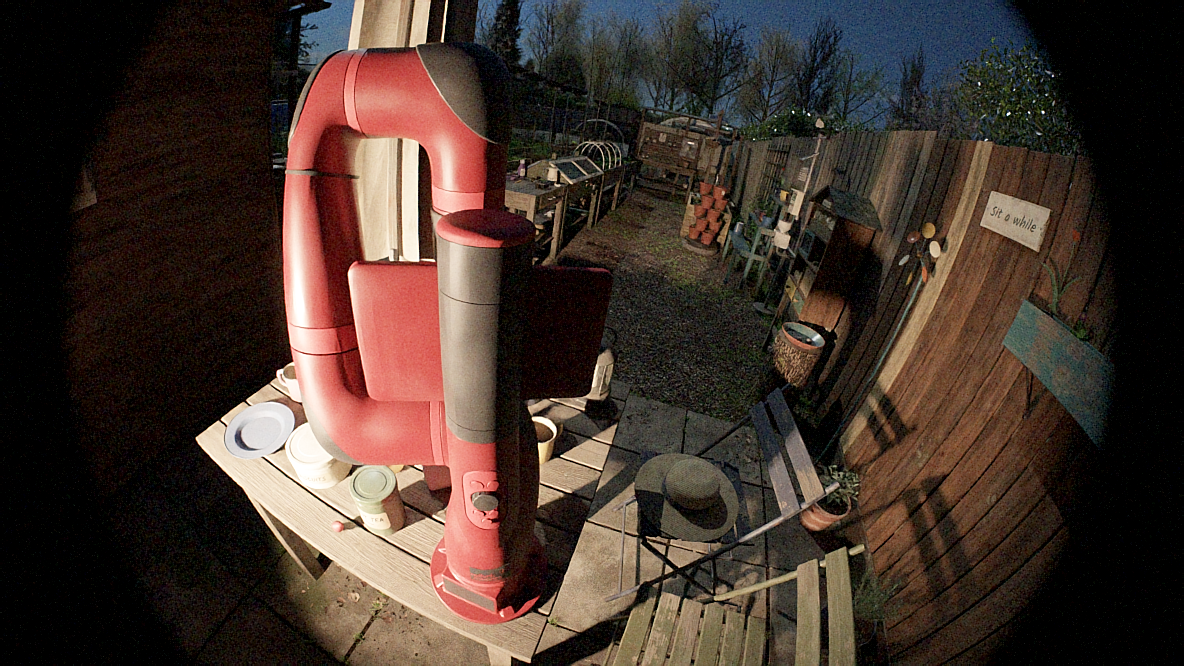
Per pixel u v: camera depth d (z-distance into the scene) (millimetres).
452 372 331
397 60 304
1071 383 451
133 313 937
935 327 1272
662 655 682
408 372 368
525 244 290
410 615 985
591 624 1081
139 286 949
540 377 413
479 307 294
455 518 460
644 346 2777
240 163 1311
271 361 1803
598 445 906
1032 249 753
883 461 1395
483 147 369
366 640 863
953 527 838
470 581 487
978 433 881
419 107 325
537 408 987
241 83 1144
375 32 408
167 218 1020
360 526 612
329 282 359
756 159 7322
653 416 2110
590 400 994
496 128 364
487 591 494
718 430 2074
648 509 1057
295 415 780
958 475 910
